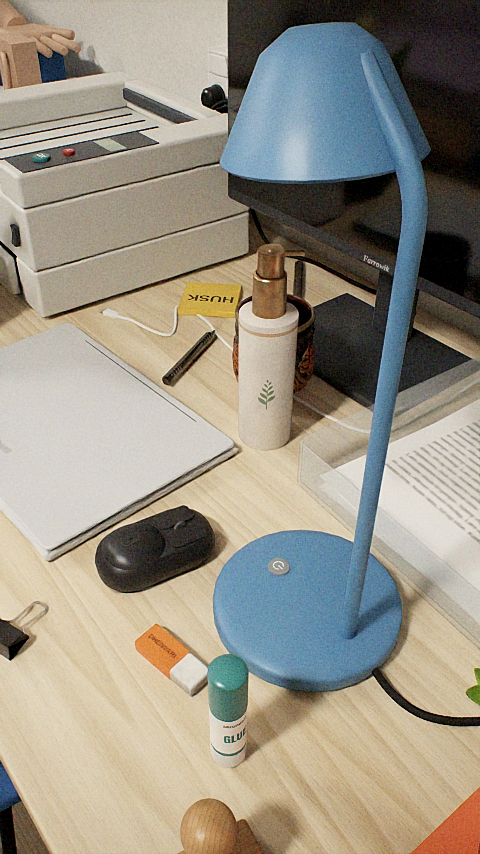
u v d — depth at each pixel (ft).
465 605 1.927
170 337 3.010
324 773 1.608
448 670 1.807
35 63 3.950
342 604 1.877
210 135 3.101
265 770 1.613
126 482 2.251
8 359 2.781
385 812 1.543
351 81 1.087
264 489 2.308
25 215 2.805
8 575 2.038
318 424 2.564
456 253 2.368
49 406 2.552
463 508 2.205
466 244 2.324
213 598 1.911
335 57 1.081
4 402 2.570
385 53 1.128
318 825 1.523
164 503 2.259
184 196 3.179
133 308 3.195
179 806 1.553
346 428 2.547
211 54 3.554
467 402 2.664
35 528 2.101
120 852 1.482
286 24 2.555
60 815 1.538
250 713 1.718
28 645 1.862
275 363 2.235
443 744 1.659
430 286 2.512
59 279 3.031
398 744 1.659
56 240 2.932
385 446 1.413
